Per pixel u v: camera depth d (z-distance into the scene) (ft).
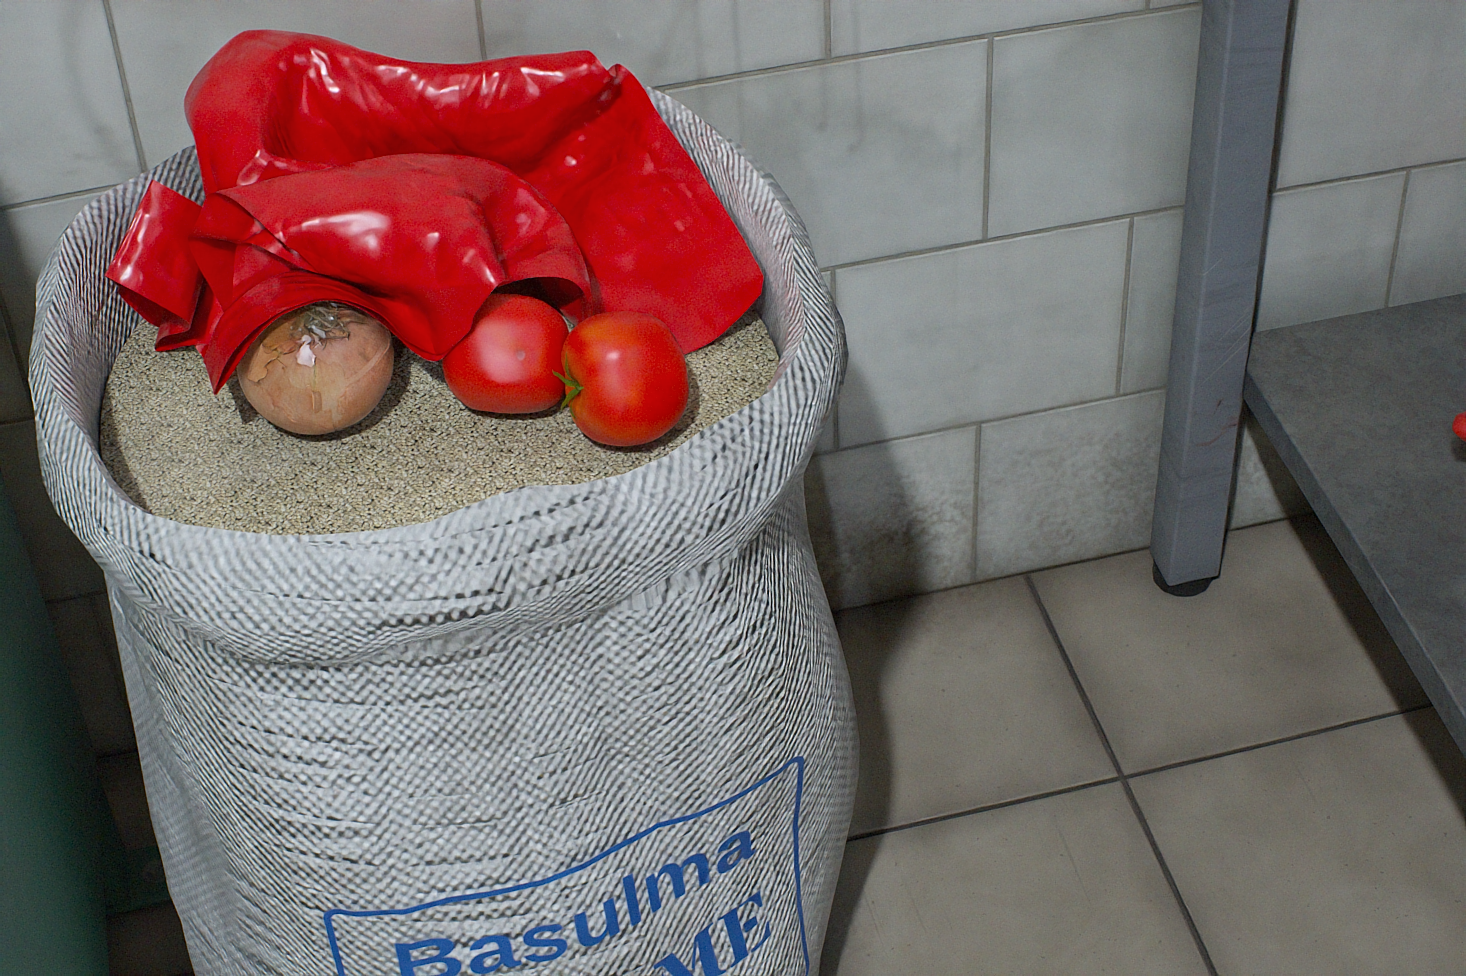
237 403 3.712
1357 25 4.588
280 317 3.506
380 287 3.551
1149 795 4.888
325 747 3.365
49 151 4.110
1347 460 4.672
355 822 3.451
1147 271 4.892
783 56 4.342
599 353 3.443
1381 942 4.555
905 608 5.351
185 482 3.575
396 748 3.391
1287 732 4.996
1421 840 4.744
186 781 3.608
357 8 4.071
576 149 3.974
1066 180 4.685
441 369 3.740
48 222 4.207
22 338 4.358
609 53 4.253
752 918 3.919
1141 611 5.301
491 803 3.475
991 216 4.703
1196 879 4.710
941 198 4.644
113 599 3.833
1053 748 5.004
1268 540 5.452
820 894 4.155
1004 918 4.668
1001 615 5.316
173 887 4.120
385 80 3.818
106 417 3.718
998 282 4.820
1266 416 4.844
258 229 3.605
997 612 5.324
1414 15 4.603
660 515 3.208
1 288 4.275
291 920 3.644
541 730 3.426
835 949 4.635
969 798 4.913
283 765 3.391
